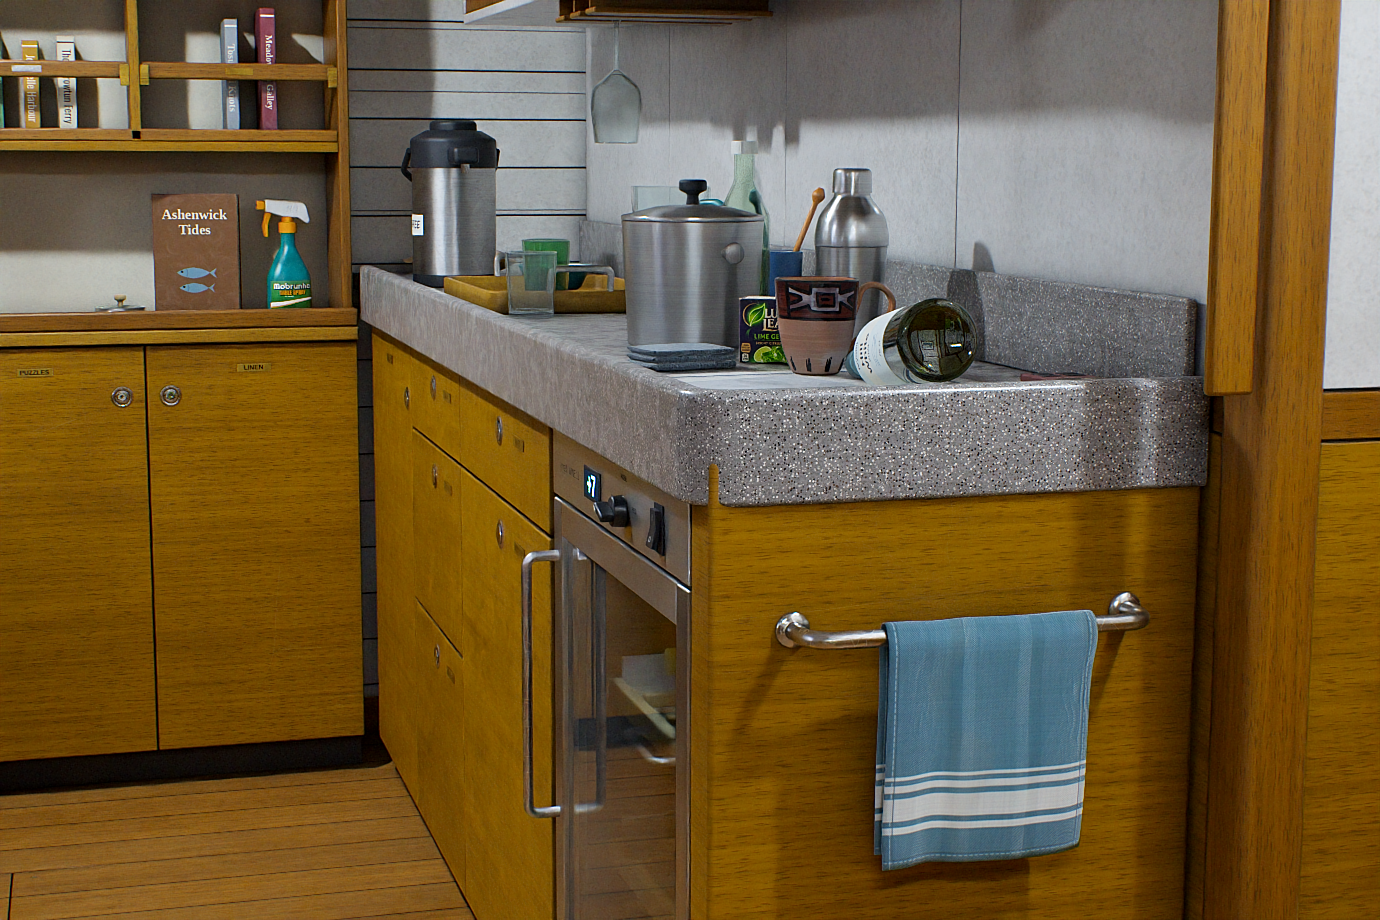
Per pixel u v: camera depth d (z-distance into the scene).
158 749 3.851
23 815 3.642
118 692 3.748
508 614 2.639
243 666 3.805
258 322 3.715
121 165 3.897
